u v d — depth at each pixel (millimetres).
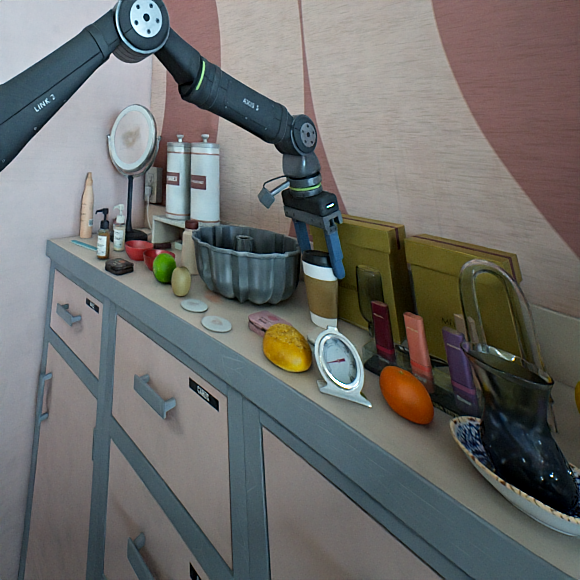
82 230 1175
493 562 333
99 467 785
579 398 461
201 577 565
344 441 422
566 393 552
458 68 726
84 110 1289
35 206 1121
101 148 1315
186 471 610
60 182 1189
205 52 1303
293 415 467
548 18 650
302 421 458
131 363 757
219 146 1098
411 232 743
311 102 953
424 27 781
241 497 529
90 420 838
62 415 935
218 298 742
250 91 656
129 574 678
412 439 418
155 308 694
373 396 479
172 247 1121
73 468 861
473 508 350
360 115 852
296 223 726
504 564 328
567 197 605
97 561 746
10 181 1081
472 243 675
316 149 922
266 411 495
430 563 377
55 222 1158
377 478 396
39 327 1079
